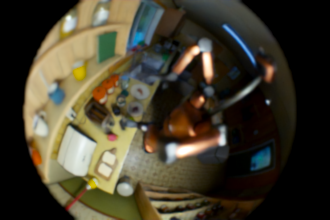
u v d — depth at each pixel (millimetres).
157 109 2129
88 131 602
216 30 1178
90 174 425
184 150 280
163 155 269
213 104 1939
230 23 381
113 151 618
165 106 2270
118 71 990
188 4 506
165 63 1646
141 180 1239
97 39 256
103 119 556
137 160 1416
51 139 126
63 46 71
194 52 382
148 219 302
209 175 1748
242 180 1153
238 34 478
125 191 780
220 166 2030
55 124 166
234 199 574
